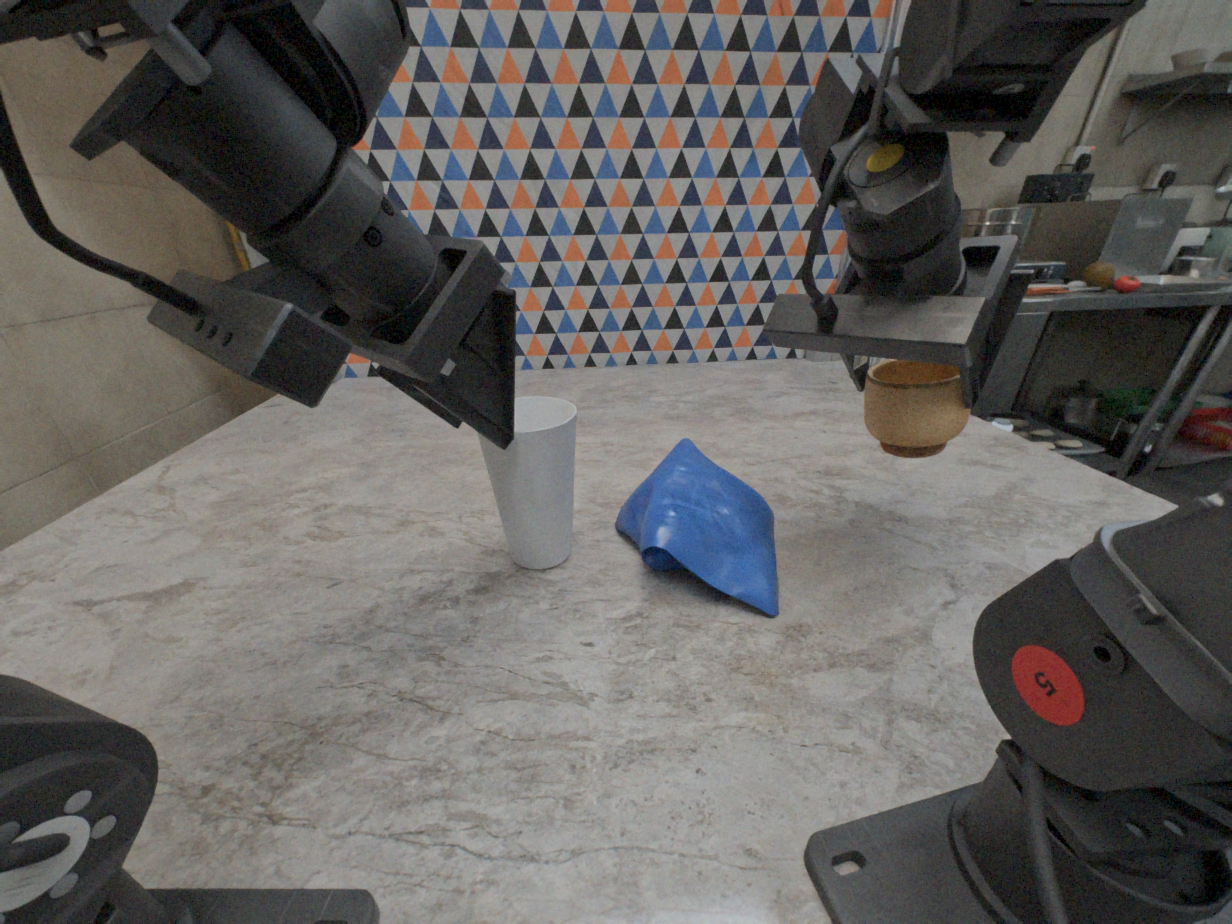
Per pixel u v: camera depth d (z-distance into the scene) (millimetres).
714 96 805
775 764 250
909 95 229
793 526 451
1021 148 1845
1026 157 1863
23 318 1010
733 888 203
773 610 343
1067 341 2265
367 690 296
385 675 306
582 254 900
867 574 386
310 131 175
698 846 218
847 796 236
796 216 908
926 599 359
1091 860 152
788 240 928
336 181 184
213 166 161
